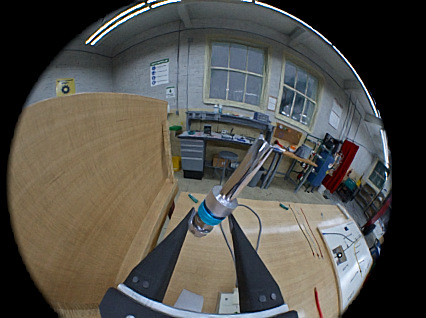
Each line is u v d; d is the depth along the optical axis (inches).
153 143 9.82
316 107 34.30
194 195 16.00
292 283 4.57
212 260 8.35
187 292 4.34
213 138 52.64
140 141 7.46
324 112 31.85
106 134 3.82
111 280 4.02
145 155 8.93
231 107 59.70
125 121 4.92
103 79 32.17
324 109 30.13
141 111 6.05
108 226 5.00
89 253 2.90
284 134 61.15
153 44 24.15
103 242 4.31
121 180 6.23
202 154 61.77
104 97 2.54
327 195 65.31
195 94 56.59
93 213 3.74
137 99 4.98
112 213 5.48
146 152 8.97
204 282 6.49
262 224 11.62
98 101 2.35
